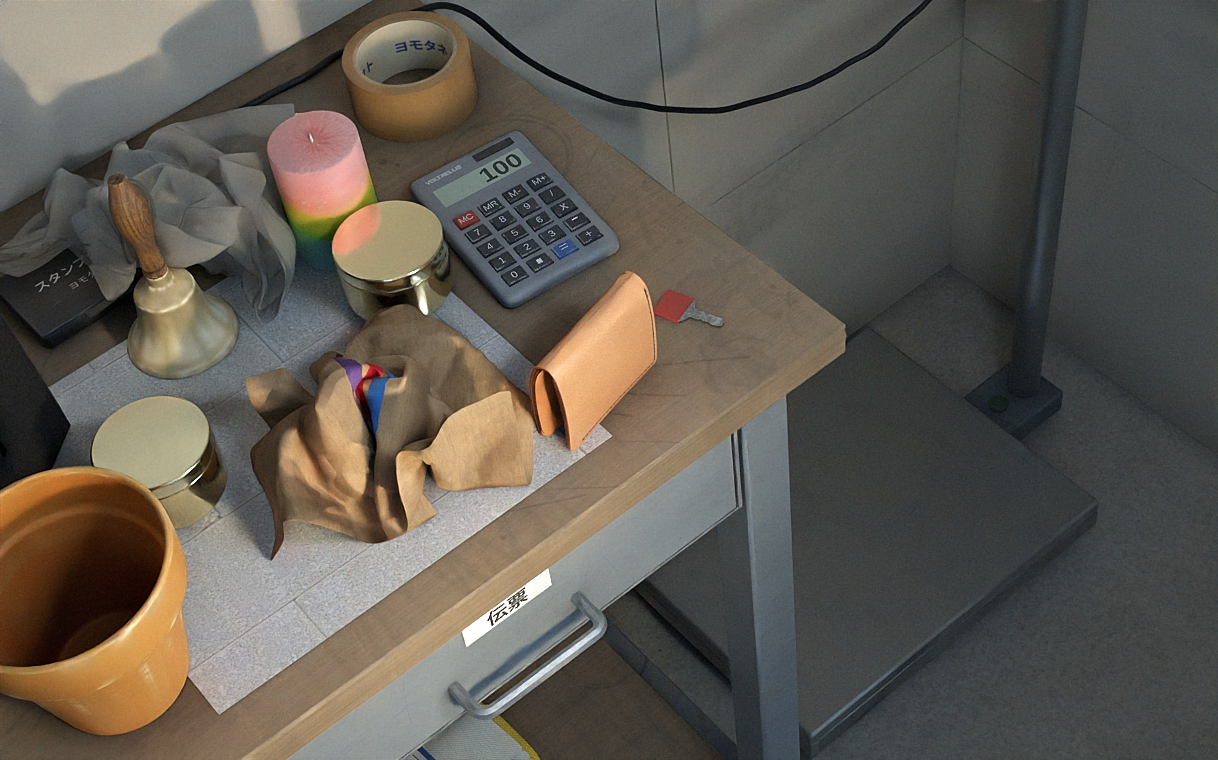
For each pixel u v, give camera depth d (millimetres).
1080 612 2169
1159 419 2334
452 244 1379
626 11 1812
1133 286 2236
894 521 2176
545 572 1289
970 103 2291
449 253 1385
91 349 1360
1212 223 2059
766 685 1643
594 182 1418
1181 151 2034
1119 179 2144
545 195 1388
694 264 1353
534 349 1316
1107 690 2101
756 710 1681
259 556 1224
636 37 1844
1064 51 1877
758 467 1403
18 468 1246
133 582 1175
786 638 1613
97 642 1179
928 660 2103
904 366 2323
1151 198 2118
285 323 1355
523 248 1358
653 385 1284
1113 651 2132
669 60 1898
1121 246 2211
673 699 1963
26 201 1470
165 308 1303
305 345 1339
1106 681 2109
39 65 1414
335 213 1340
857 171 2251
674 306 1325
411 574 1202
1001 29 2163
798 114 2101
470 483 1230
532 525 1219
